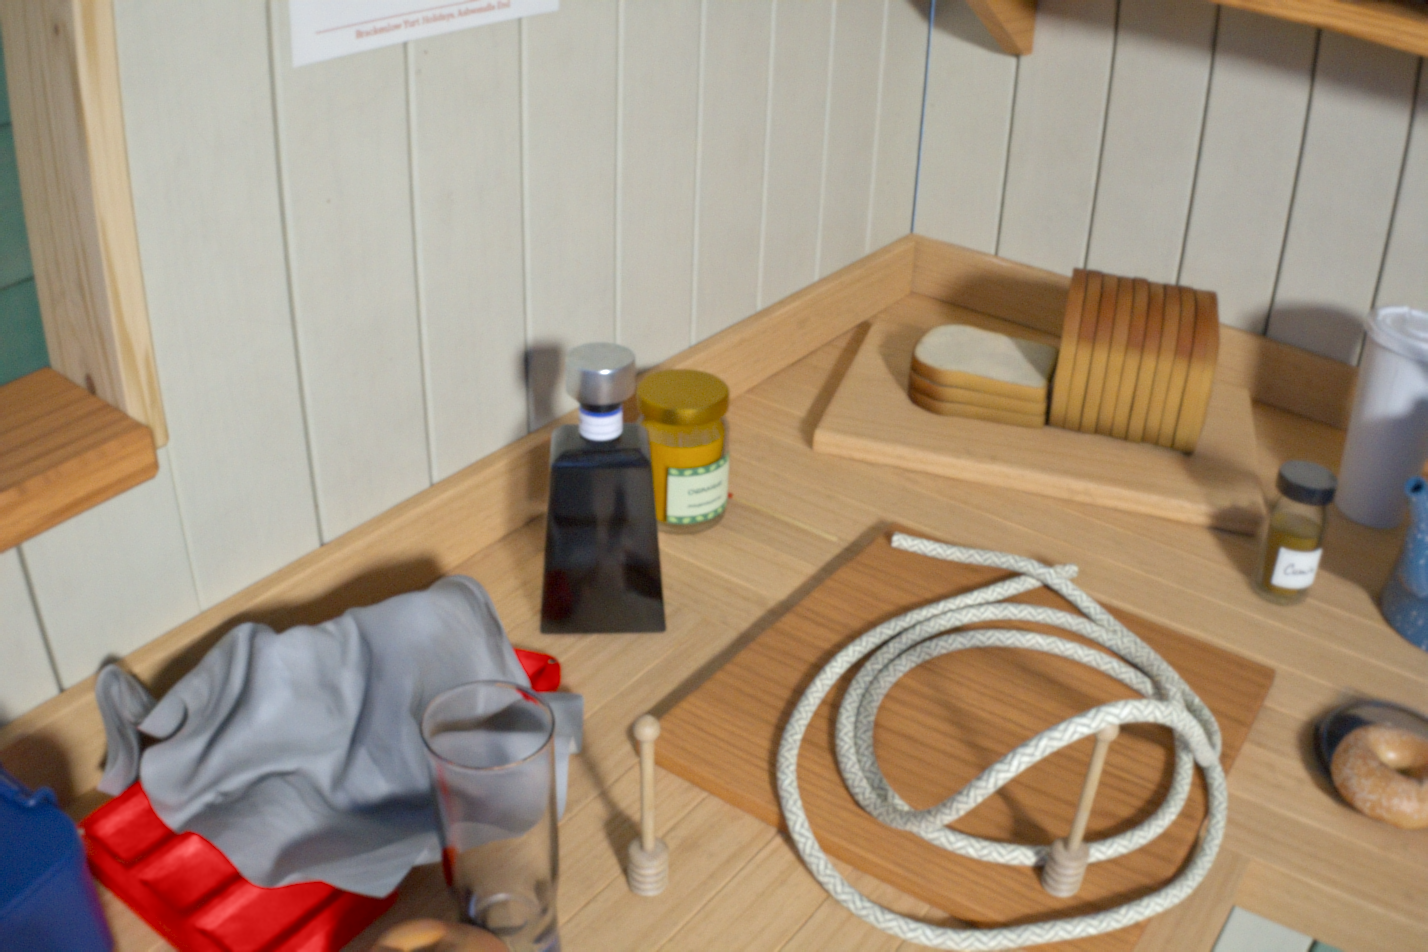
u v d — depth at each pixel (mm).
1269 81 1013
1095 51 1103
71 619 622
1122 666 740
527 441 886
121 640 655
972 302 1273
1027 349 1062
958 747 692
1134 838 615
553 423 910
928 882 604
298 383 712
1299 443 1053
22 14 546
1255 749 707
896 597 817
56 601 611
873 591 822
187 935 539
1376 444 900
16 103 581
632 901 607
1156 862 612
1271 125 1028
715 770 673
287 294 682
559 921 593
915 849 624
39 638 607
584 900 606
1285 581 821
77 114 541
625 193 900
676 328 1008
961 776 671
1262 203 1062
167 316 619
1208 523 923
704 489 881
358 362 744
